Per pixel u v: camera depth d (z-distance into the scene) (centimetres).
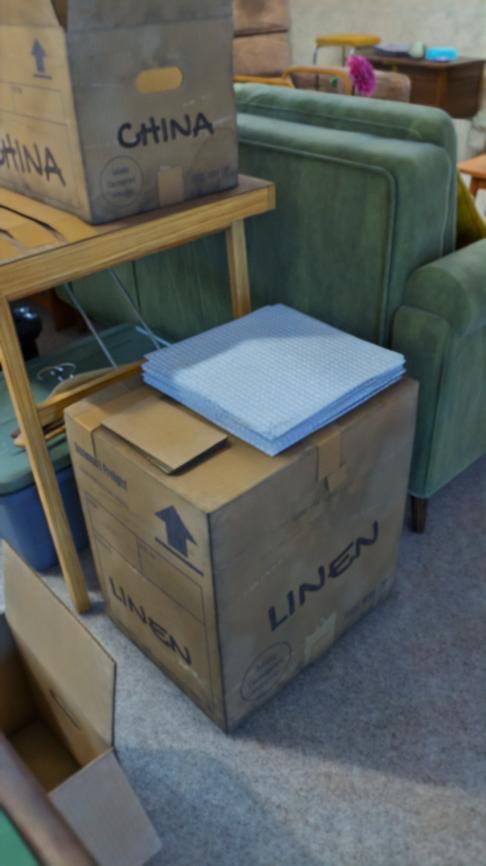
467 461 147.7
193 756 112.9
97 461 106.3
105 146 102.0
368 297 129.6
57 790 80.6
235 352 113.6
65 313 243.8
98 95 97.9
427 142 119.7
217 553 91.9
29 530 139.8
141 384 114.1
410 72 403.9
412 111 121.4
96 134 100.3
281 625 111.8
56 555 148.9
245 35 341.8
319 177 126.1
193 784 109.0
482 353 130.8
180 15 100.6
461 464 146.2
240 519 92.4
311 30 503.2
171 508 93.8
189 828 103.2
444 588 140.8
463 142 400.7
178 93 106.2
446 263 121.1
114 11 93.5
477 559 147.1
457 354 124.3
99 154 102.0
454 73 393.7
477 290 119.3
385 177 116.0
